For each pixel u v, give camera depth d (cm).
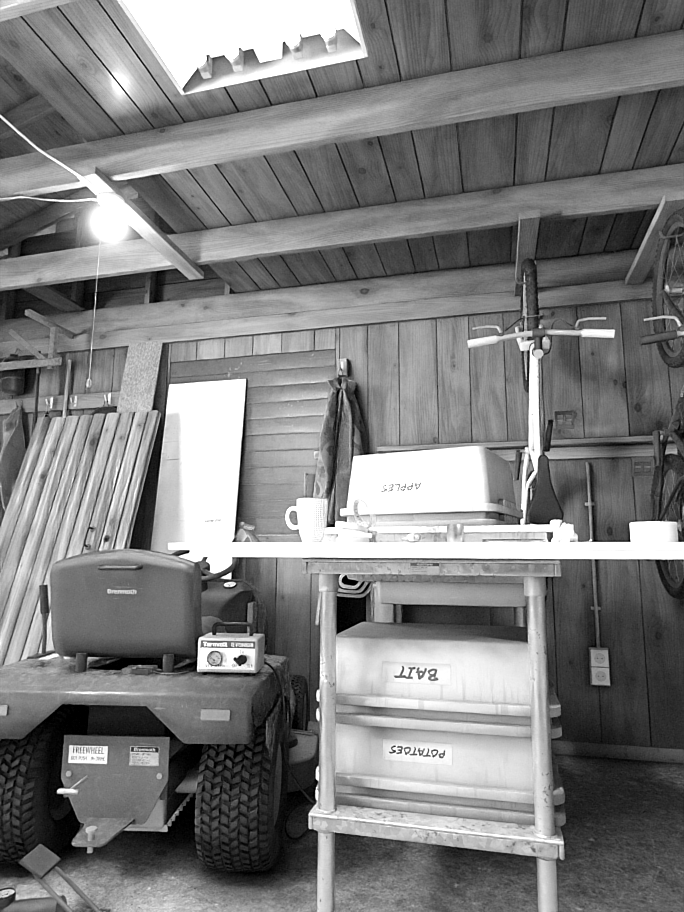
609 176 270.4
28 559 353.2
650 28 196.3
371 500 193.0
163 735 188.2
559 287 343.1
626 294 333.2
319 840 141.1
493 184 280.5
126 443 376.9
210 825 176.4
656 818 231.2
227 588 277.2
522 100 206.2
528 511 240.1
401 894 178.3
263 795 177.4
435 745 145.3
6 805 178.5
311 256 349.3
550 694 151.5
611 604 312.5
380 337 367.7
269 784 180.6
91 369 417.6
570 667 312.7
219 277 414.9
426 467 186.6
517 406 340.6
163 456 384.8
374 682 150.9
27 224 448.6
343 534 151.8
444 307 358.4
